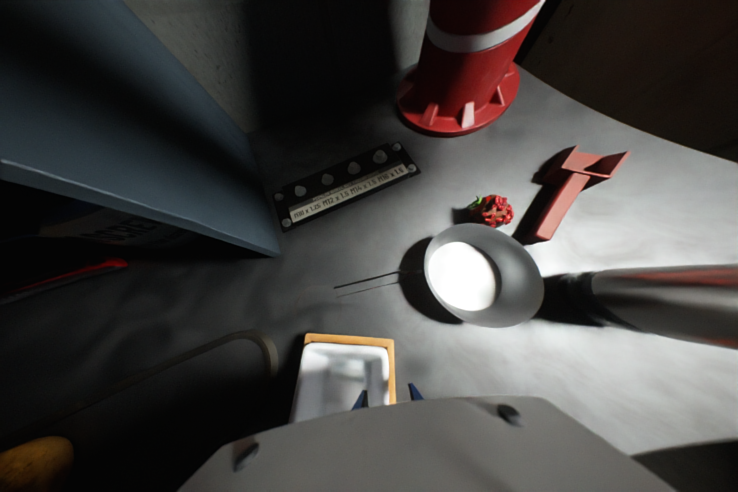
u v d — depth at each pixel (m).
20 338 0.250
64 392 0.225
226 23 0.266
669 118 0.356
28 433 0.208
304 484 0.053
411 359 0.195
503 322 0.170
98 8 0.195
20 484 0.196
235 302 0.238
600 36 0.381
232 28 0.269
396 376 0.191
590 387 0.180
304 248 0.256
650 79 0.358
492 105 0.301
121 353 0.232
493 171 0.270
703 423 0.174
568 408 0.176
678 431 0.172
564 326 0.195
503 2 0.212
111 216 0.210
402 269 0.230
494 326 0.167
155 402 0.210
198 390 0.208
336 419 0.072
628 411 0.175
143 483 0.192
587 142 0.269
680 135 0.355
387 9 0.312
